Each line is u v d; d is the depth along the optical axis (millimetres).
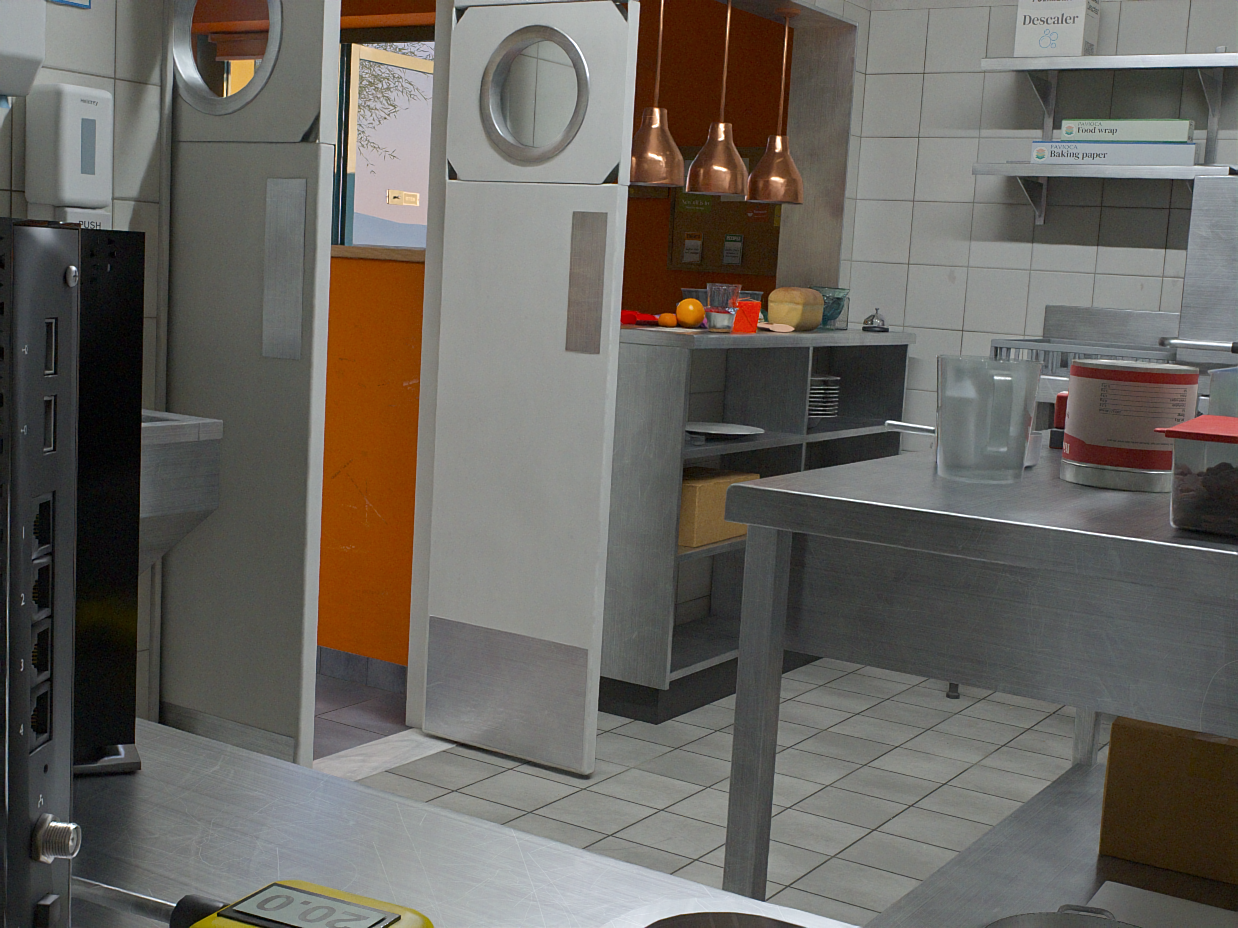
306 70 2604
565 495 3498
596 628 3491
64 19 2573
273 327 2686
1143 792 2537
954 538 1662
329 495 4237
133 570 702
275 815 662
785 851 3169
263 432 2719
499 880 607
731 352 4556
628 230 8242
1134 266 4717
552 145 3442
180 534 2524
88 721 704
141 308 688
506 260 3537
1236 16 4512
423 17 9033
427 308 3731
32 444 400
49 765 423
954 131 4985
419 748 3687
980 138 4941
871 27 5108
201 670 2847
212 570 2812
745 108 7823
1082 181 4781
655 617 3948
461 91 3569
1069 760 3901
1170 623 1627
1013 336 4932
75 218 2513
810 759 3785
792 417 4467
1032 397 4198
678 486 3885
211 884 587
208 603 2824
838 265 5108
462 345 3622
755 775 1836
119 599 702
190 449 2458
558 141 3433
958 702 4385
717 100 7904
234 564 2781
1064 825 2713
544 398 3509
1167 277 4668
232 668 2803
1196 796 2497
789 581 1860
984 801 3550
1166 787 2519
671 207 8069
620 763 3670
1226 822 2477
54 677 423
